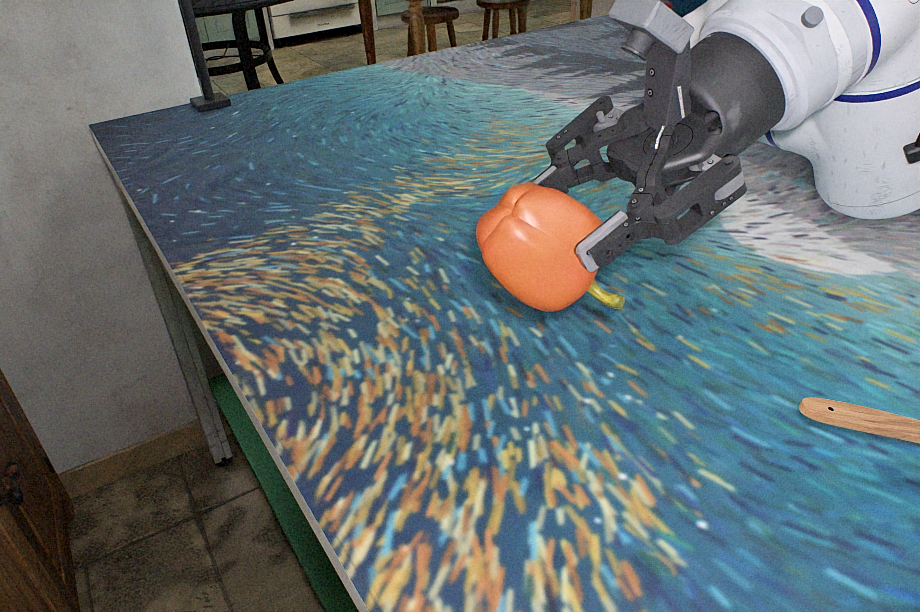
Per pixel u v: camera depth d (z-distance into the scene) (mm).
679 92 429
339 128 1151
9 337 1392
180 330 1461
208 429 1600
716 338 632
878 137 512
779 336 630
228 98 1281
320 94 1313
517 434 544
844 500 476
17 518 1092
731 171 403
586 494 492
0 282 1337
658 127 443
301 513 1253
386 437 549
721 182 405
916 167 531
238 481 1633
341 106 1246
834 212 820
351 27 5597
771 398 563
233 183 983
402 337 658
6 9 1152
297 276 761
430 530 473
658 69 430
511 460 522
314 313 699
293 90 1344
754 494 484
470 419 561
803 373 586
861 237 769
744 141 442
